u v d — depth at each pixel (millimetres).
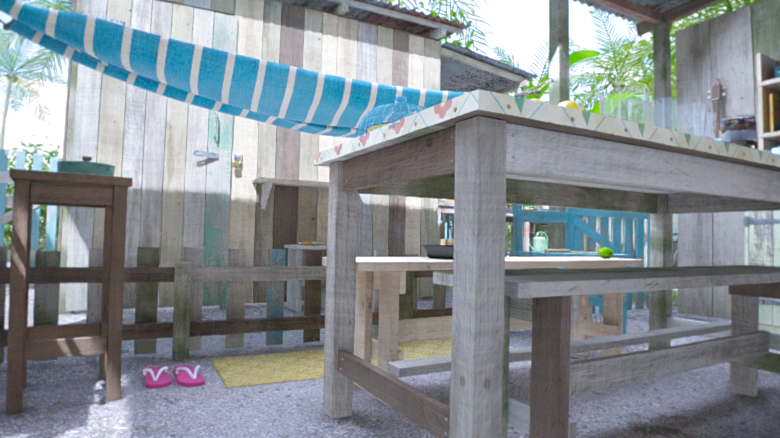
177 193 3234
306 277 2301
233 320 2141
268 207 3537
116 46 1778
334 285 1418
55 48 1933
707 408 1525
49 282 1824
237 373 1826
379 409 1494
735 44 3175
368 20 4219
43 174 1380
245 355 2111
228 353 2135
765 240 2712
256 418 1390
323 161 1439
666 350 1302
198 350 2170
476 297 848
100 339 1472
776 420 1410
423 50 4186
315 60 3730
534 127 945
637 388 1741
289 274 2264
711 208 1988
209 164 3333
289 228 3605
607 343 1483
